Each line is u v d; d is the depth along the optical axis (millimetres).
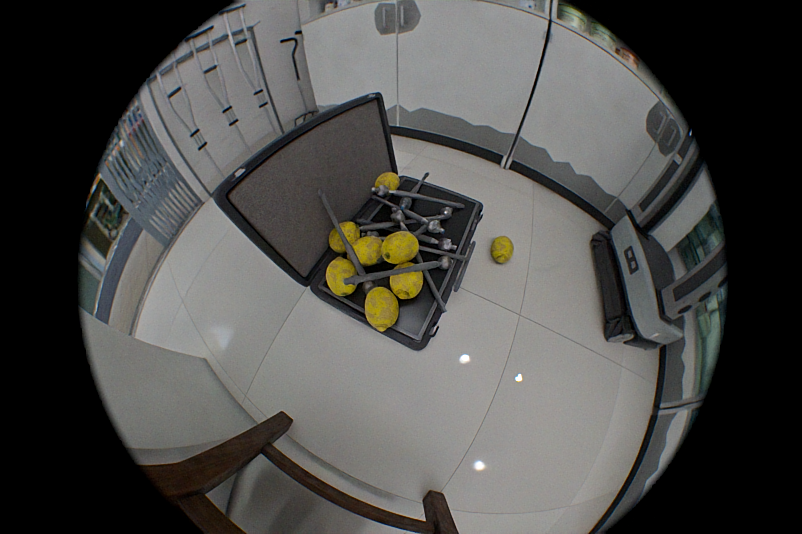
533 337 456
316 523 198
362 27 333
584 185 581
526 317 482
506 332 466
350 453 333
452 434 358
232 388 376
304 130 287
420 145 876
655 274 254
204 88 284
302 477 191
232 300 499
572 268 555
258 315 481
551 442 311
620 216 534
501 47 286
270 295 510
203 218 703
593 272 549
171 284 519
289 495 242
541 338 453
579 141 443
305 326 473
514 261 563
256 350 435
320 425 362
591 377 381
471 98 557
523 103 463
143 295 477
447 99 606
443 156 825
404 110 736
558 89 319
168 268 562
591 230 654
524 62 300
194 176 596
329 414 377
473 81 481
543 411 361
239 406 346
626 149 292
